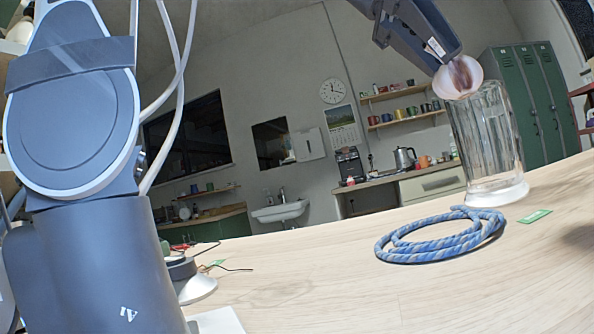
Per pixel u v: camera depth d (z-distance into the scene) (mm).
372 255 267
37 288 65
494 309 99
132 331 79
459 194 455
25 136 58
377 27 273
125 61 83
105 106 78
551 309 69
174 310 105
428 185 1813
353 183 2023
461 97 219
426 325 114
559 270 92
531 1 1446
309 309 177
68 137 69
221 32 2809
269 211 2390
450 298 131
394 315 137
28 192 67
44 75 62
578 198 165
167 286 107
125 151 83
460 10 2149
